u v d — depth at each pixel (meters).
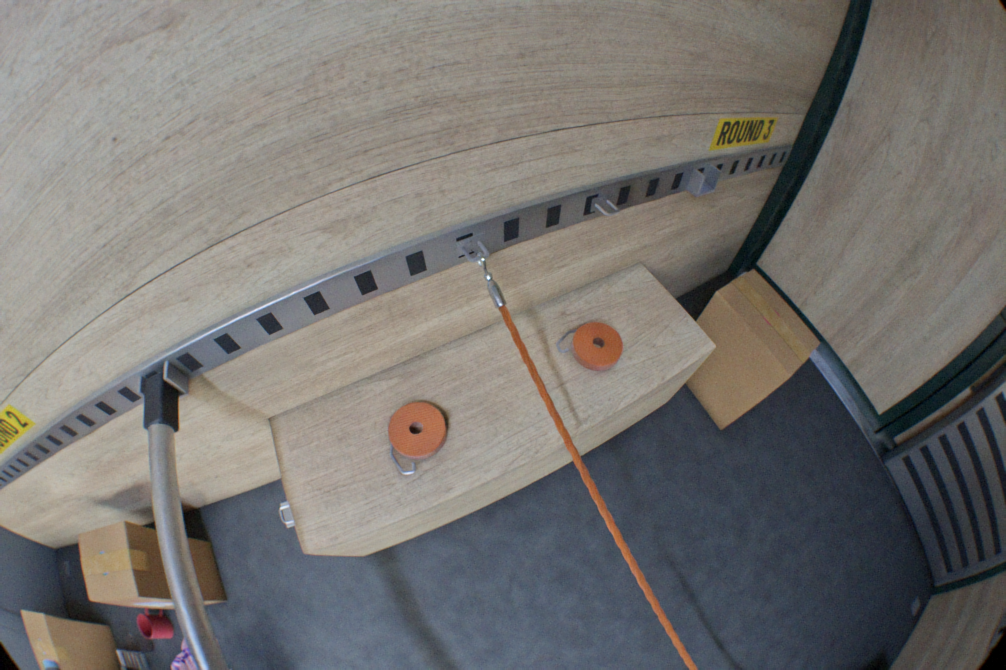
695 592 0.640
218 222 0.313
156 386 0.355
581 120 0.449
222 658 0.188
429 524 0.683
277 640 0.550
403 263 0.490
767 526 0.712
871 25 0.349
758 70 0.481
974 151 0.234
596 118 0.456
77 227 0.192
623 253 0.773
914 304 0.594
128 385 0.355
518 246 0.596
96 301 0.260
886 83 0.420
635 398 0.644
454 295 0.614
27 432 0.235
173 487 0.296
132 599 0.316
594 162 0.524
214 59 0.189
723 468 0.827
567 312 0.761
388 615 0.635
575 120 0.445
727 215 0.894
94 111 0.137
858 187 0.675
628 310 0.763
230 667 0.460
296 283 0.435
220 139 0.250
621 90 0.429
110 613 0.403
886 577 0.486
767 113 0.610
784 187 0.875
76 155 0.148
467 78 0.334
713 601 0.617
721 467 0.830
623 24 0.337
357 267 0.455
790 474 0.789
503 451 0.592
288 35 0.212
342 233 0.418
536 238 0.602
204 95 0.208
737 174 0.728
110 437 0.396
